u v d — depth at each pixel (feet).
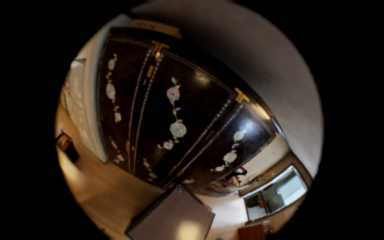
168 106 1.699
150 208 2.105
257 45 0.774
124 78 1.415
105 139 2.624
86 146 3.087
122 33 0.836
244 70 1.943
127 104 1.745
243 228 3.287
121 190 3.139
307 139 1.243
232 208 5.405
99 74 1.308
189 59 1.204
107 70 1.280
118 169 3.883
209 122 1.797
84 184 1.817
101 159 3.322
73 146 1.904
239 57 1.512
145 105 1.728
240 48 1.168
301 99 0.792
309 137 1.075
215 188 4.153
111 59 1.143
